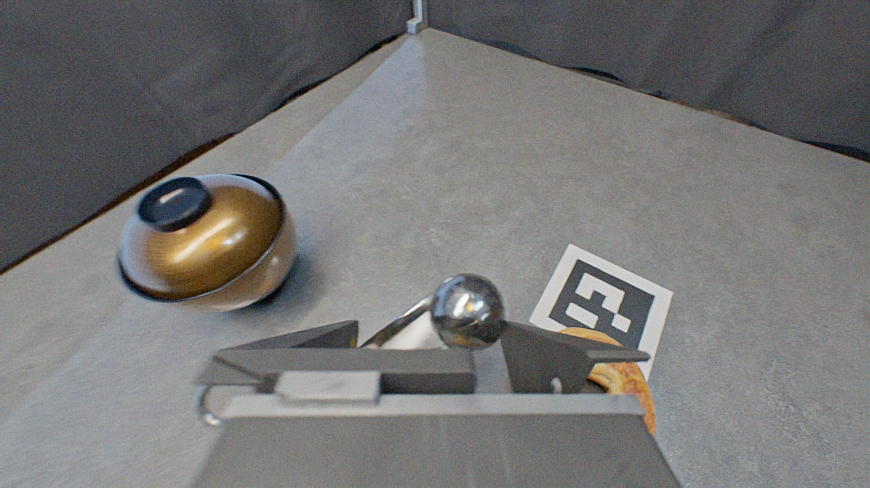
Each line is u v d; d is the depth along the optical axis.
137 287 0.199
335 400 0.068
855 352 0.234
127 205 0.332
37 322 0.261
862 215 0.304
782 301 0.257
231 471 0.059
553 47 0.456
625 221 0.306
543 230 0.302
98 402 0.226
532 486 0.059
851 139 0.353
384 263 0.285
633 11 0.394
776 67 0.348
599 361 0.085
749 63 0.354
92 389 0.231
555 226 0.305
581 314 0.254
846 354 0.233
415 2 0.516
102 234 0.311
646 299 0.260
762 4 0.316
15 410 0.224
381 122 0.403
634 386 0.199
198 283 0.188
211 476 0.058
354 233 0.305
